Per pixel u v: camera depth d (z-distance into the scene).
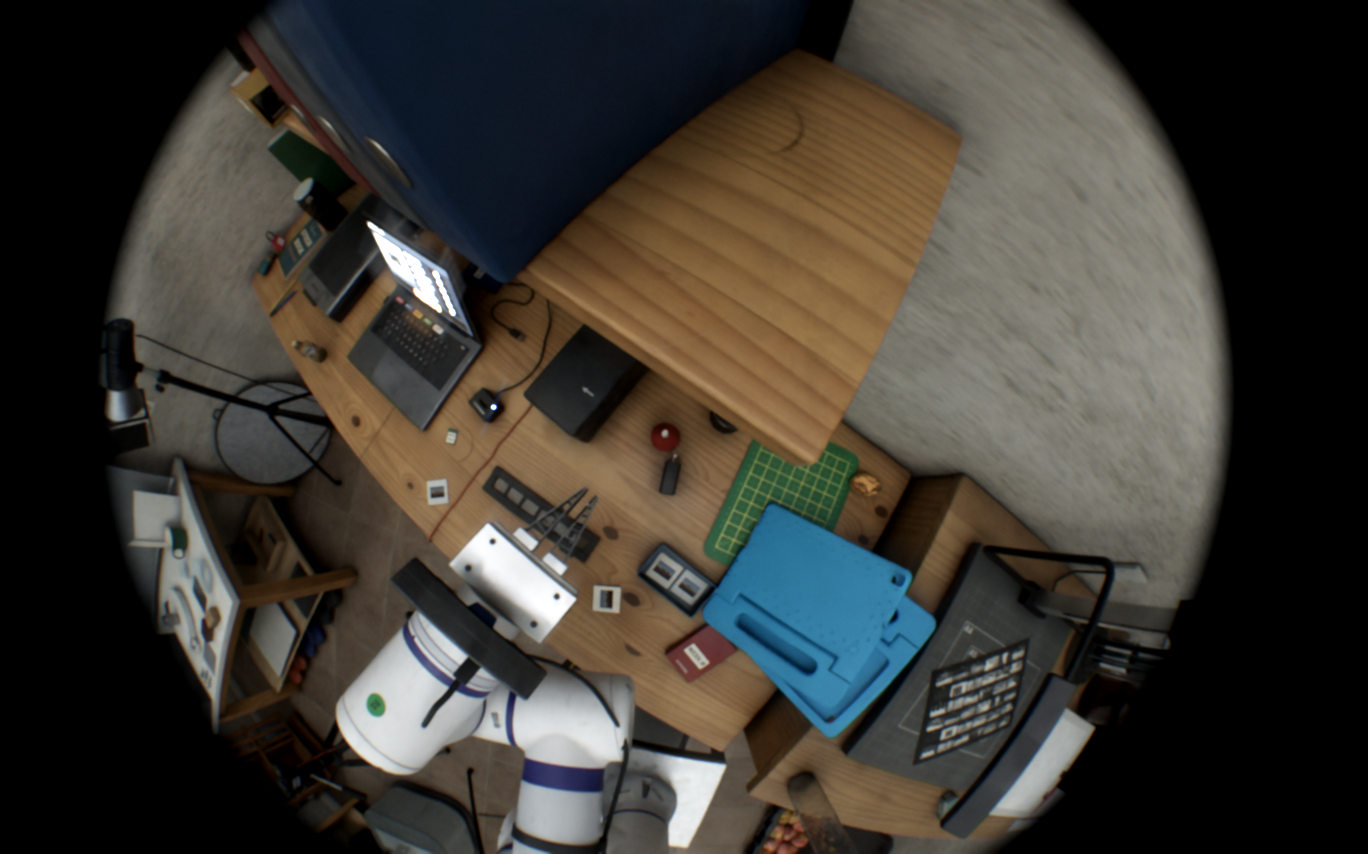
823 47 0.176
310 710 1.042
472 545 0.285
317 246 0.825
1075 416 0.268
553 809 0.208
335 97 0.057
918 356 0.399
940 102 0.166
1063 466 0.329
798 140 0.157
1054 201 0.157
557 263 0.138
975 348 0.322
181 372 0.656
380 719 0.177
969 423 0.422
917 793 0.366
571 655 0.581
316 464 1.192
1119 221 0.122
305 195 0.664
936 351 0.370
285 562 1.096
